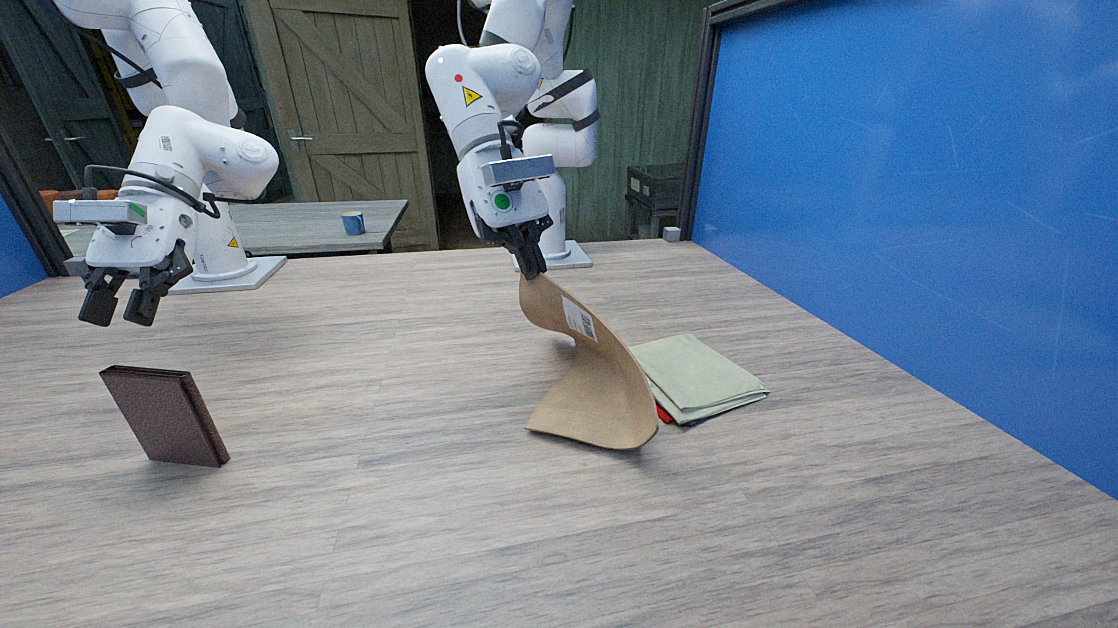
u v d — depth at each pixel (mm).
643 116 3803
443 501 450
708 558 396
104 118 3457
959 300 591
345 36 3023
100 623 343
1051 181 487
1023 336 525
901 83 643
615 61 3564
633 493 461
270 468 488
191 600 359
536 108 951
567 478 479
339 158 3317
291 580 375
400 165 3503
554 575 381
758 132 965
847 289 770
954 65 572
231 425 552
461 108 538
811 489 468
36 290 931
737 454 514
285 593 365
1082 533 422
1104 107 442
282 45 2913
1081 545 411
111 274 545
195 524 423
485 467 492
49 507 439
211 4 4960
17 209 928
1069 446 492
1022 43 501
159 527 420
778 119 900
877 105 683
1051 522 433
